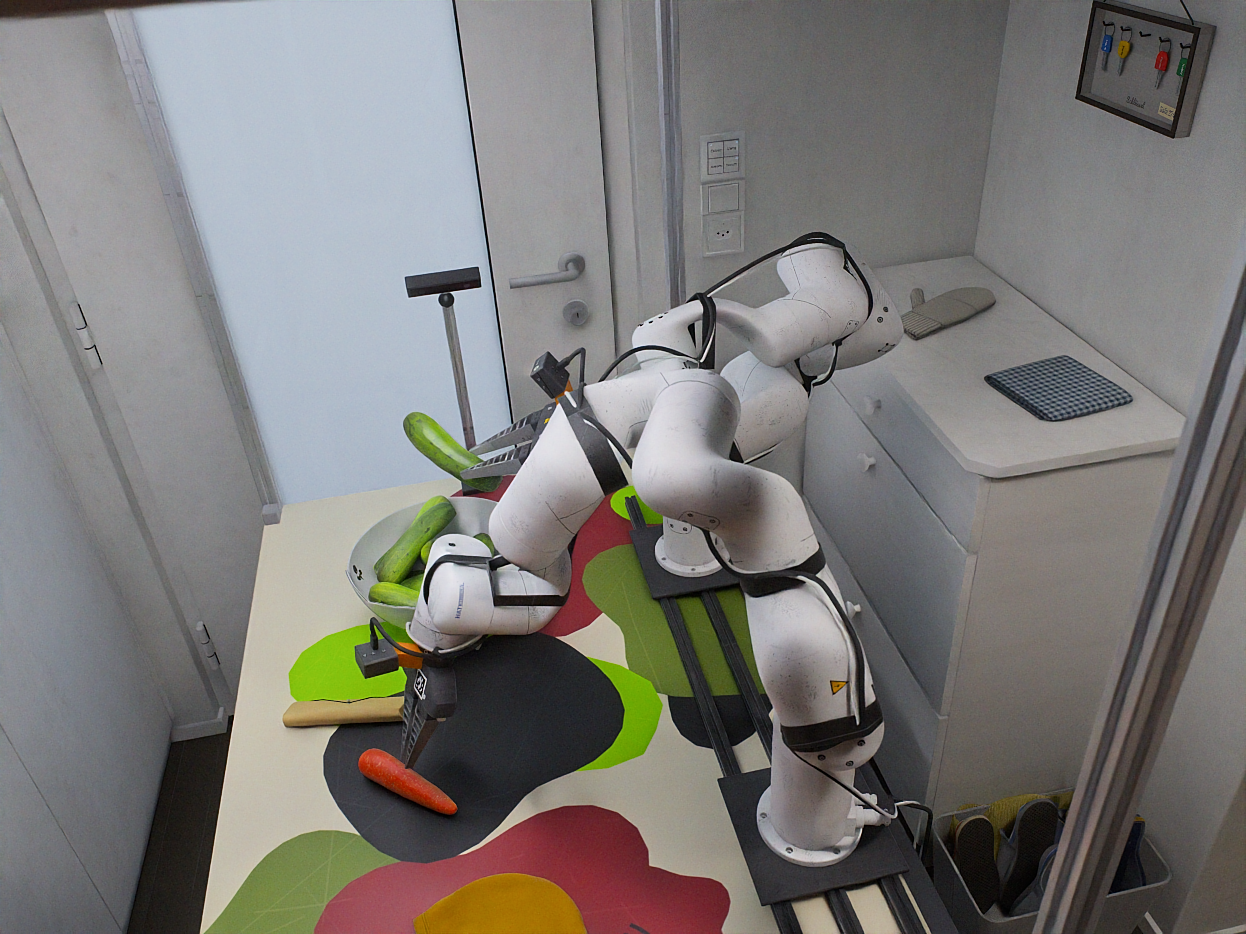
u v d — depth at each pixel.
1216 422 0.517
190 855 2.112
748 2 1.745
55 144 1.668
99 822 1.859
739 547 0.929
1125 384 1.611
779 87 1.836
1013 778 1.888
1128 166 1.584
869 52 1.834
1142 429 1.499
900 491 1.758
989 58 1.886
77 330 1.827
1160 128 1.461
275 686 1.486
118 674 2.053
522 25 1.712
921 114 1.918
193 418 1.979
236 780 1.343
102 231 1.757
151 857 2.114
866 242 2.042
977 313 1.838
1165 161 1.501
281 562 1.735
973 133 1.961
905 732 1.914
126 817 1.982
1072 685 1.771
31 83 1.613
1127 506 1.556
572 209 1.904
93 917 1.775
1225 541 0.557
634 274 2.021
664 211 1.716
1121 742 0.645
